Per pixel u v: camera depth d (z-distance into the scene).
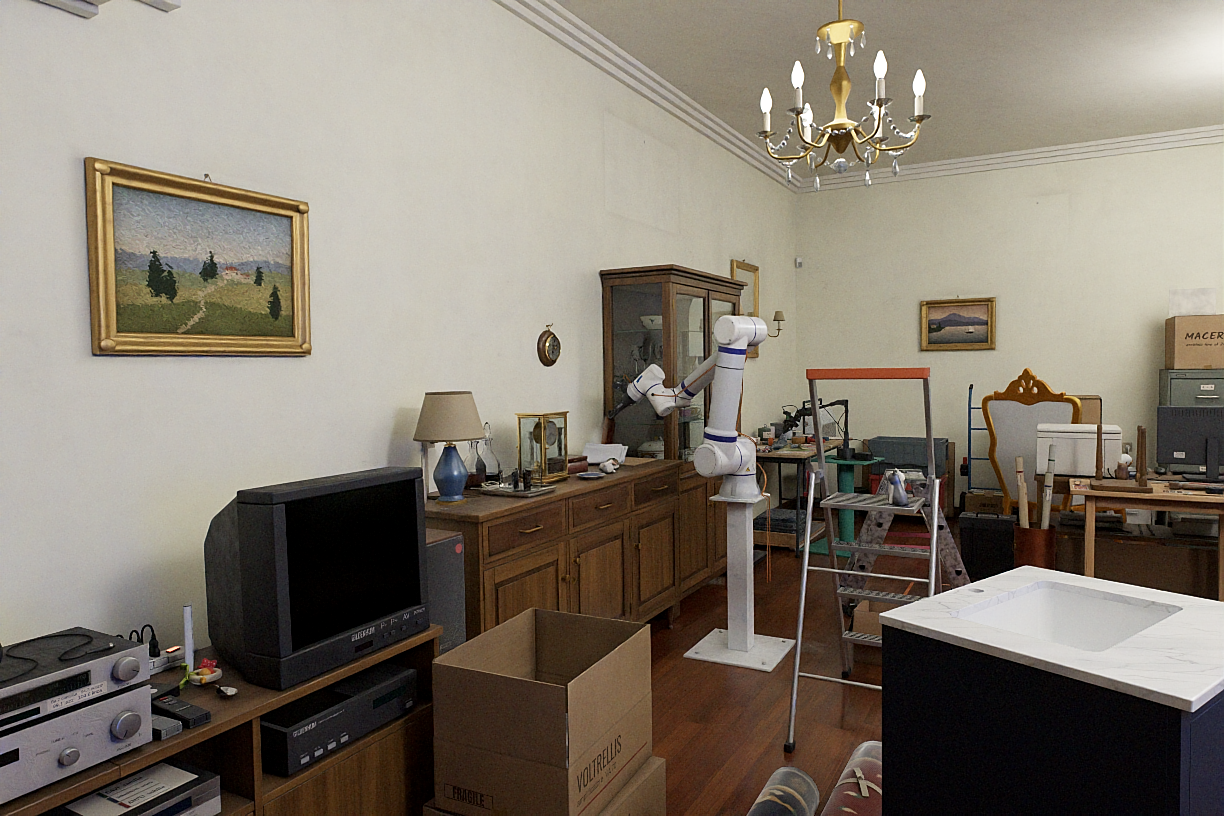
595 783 2.049
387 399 3.079
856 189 7.563
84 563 2.121
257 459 2.579
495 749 2.012
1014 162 6.876
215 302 2.433
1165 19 4.217
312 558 1.930
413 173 3.194
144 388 2.257
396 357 3.119
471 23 3.502
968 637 1.519
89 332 2.128
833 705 3.271
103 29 2.153
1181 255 6.362
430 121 3.278
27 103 1.996
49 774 1.415
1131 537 4.526
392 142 3.091
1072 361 6.761
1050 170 6.778
